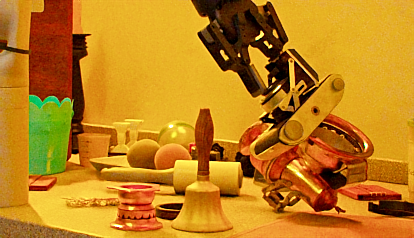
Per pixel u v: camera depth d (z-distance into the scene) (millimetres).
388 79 2083
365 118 2120
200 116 1604
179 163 1902
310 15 2190
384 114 2092
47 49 2272
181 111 2424
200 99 2387
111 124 2567
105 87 2574
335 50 2156
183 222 1599
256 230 1599
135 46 2504
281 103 1466
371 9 2099
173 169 1909
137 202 1596
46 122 2073
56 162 2104
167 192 1923
